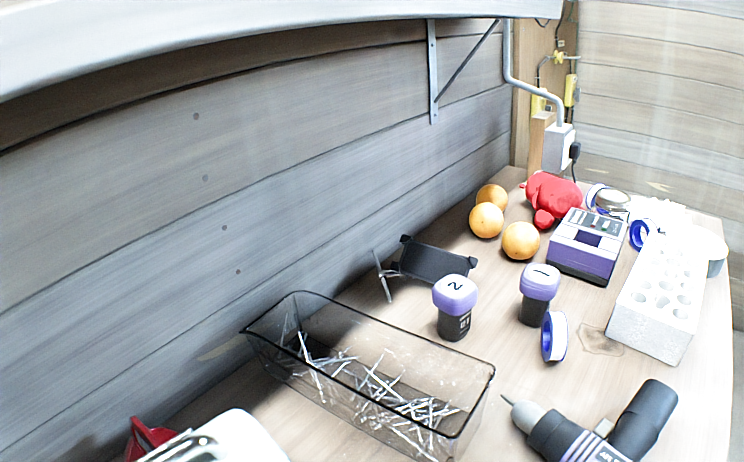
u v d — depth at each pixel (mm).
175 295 427
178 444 225
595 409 410
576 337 518
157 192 380
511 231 671
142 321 399
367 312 615
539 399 438
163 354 430
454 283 519
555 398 435
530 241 655
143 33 162
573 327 536
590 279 611
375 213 692
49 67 132
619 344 492
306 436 426
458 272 629
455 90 787
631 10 1259
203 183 421
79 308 337
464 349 528
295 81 479
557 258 640
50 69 133
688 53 1181
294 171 522
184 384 464
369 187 656
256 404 470
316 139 536
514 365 492
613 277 623
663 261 541
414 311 607
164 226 402
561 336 454
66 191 303
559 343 453
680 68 1231
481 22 802
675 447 338
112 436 389
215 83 396
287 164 509
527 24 963
